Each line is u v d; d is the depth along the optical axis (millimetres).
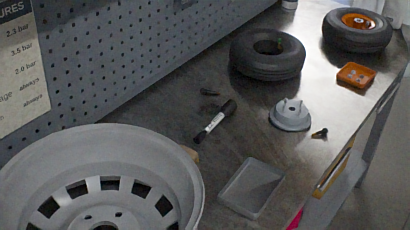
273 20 1925
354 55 1744
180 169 1034
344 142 1358
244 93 1517
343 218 2301
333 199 2126
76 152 1082
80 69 1198
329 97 1527
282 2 1998
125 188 1121
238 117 1420
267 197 1174
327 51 1755
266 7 1958
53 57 1107
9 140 1099
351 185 2200
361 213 2332
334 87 1573
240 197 1169
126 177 1126
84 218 1040
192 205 964
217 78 1575
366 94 1552
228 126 1384
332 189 2173
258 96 1509
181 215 991
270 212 1141
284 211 1146
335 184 2198
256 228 1101
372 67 1685
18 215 965
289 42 1630
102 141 1093
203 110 1437
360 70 1658
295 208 1155
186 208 985
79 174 1102
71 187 1146
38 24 1032
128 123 1369
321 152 1319
